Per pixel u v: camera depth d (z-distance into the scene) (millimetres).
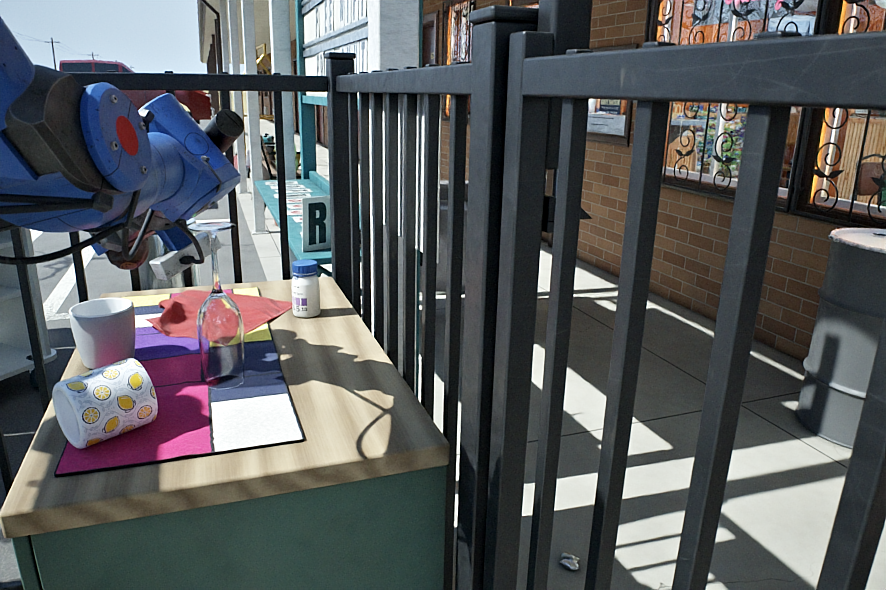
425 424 786
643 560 1722
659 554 1745
